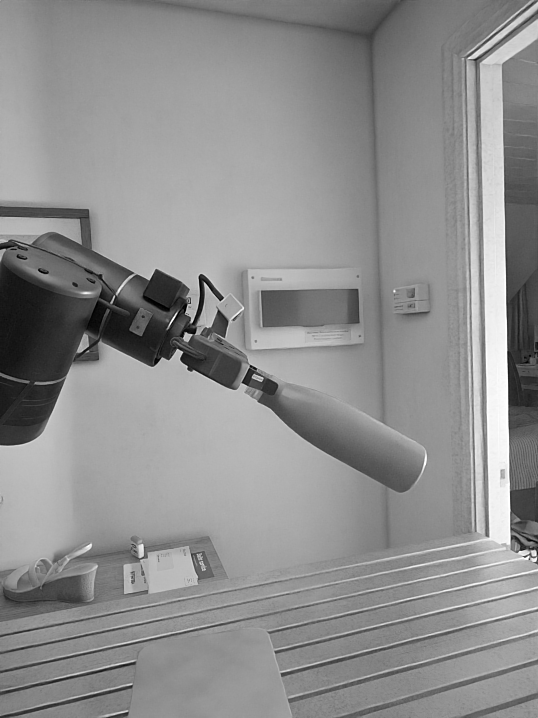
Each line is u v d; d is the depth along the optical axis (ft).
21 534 4.143
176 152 4.397
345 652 2.318
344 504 5.063
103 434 4.310
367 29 4.830
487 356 3.796
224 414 4.635
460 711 1.932
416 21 4.216
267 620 2.606
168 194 4.391
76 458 4.251
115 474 4.356
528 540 5.153
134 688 2.137
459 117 3.732
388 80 4.683
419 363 4.487
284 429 4.826
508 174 10.142
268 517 4.815
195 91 4.425
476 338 3.805
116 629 2.611
